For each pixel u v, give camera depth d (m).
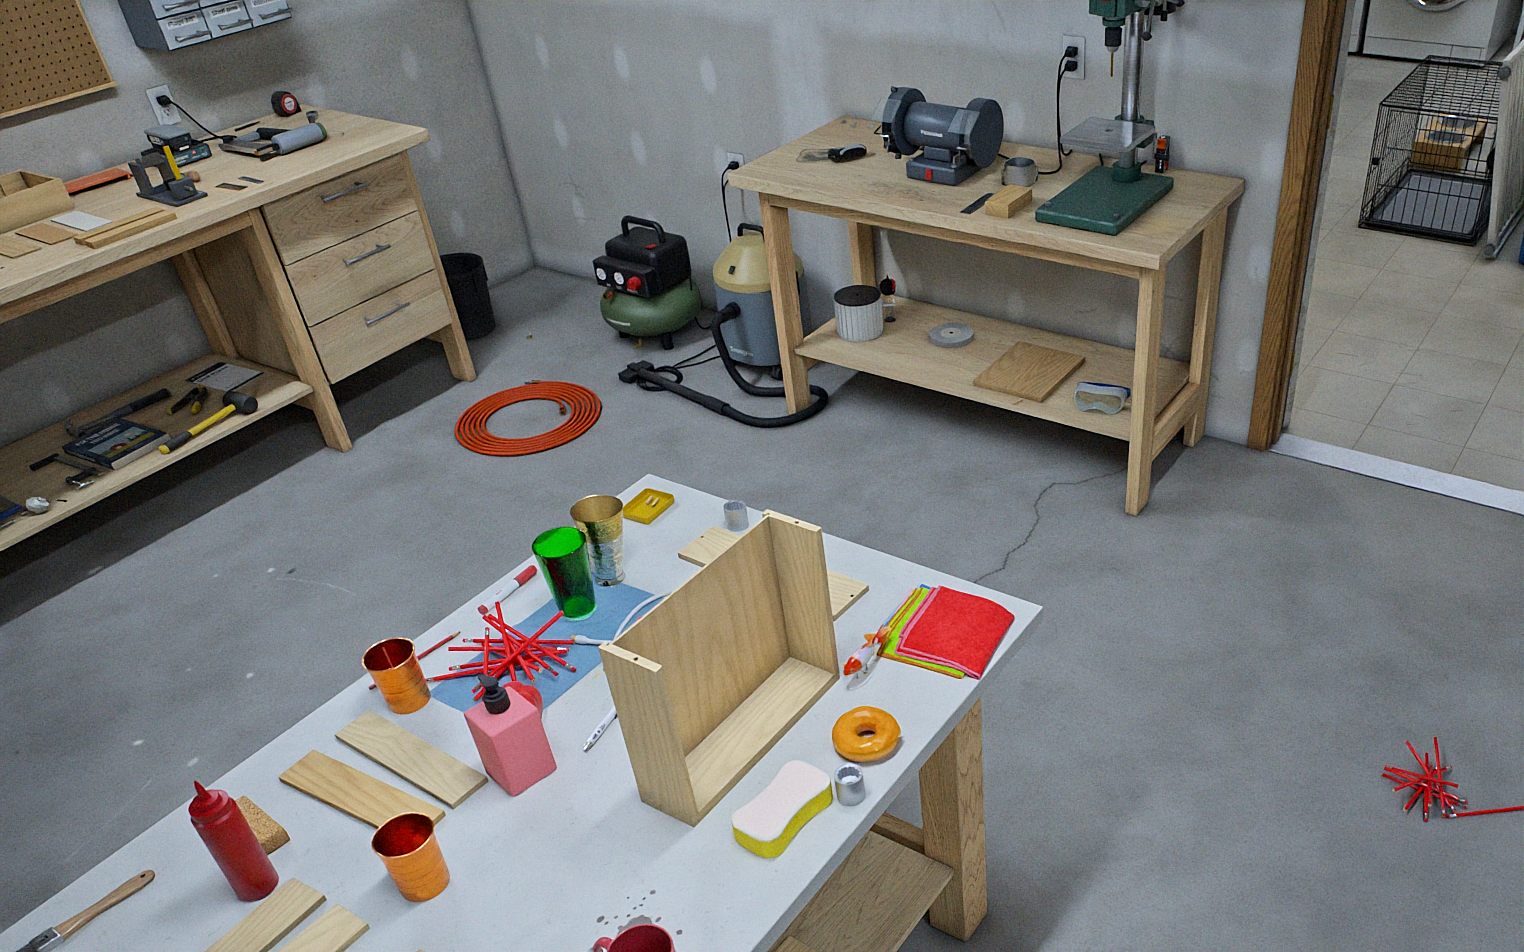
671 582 2.203
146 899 1.689
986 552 3.585
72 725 3.163
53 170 3.706
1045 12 3.535
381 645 1.947
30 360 3.806
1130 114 3.317
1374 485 3.772
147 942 1.632
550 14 4.525
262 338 4.116
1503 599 3.321
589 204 4.977
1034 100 3.704
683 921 1.623
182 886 1.704
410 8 4.524
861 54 3.930
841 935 2.284
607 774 1.838
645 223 4.507
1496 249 5.046
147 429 3.804
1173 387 3.796
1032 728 3.011
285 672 3.292
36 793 2.977
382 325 4.136
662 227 4.831
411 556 3.688
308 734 1.933
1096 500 3.771
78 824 2.892
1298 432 4.031
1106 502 3.760
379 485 4.009
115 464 3.664
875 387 4.385
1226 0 3.257
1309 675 3.118
